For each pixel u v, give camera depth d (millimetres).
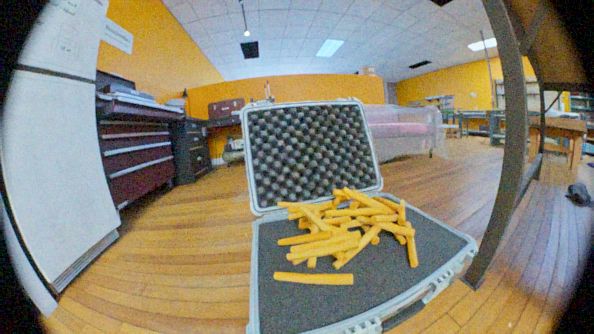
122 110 622
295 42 3857
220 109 2331
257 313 204
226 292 388
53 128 191
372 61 5348
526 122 127
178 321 260
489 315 137
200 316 293
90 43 275
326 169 623
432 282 199
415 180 1083
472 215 521
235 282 431
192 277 432
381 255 309
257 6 2170
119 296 260
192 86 2945
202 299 351
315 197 570
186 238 663
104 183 507
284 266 321
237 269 488
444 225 333
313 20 2853
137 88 1291
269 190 576
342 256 286
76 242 263
